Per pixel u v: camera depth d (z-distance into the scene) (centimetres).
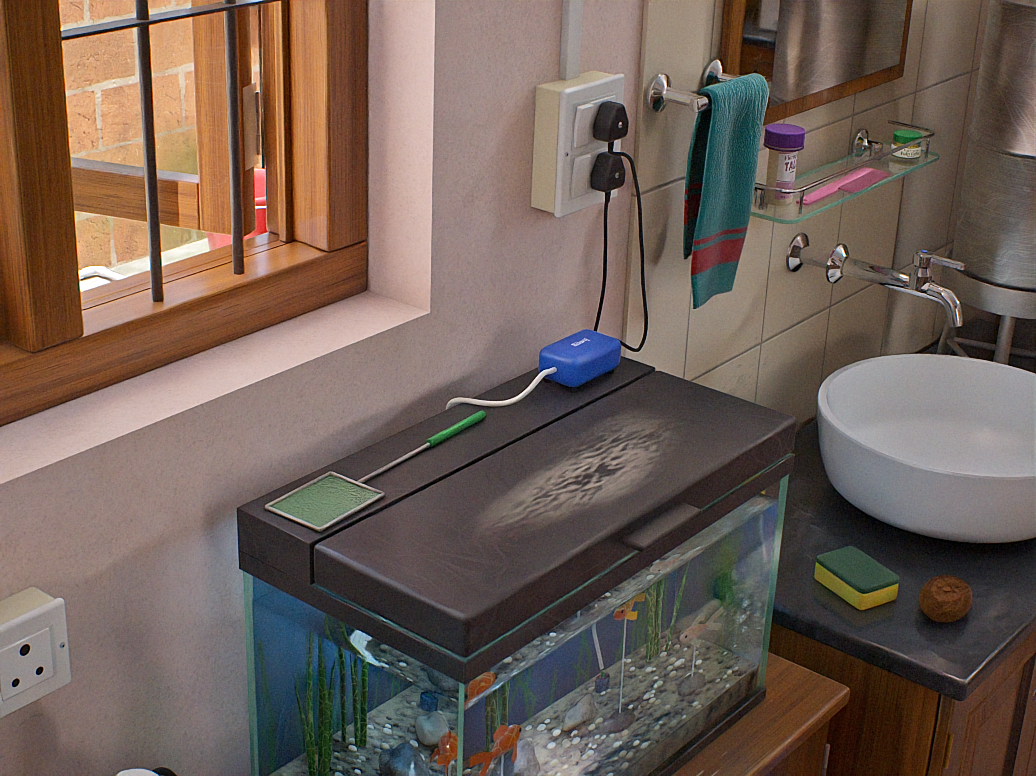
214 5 158.5
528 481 162.4
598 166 186.2
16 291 148.7
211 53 172.8
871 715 205.9
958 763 205.9
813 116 232.2
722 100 196.0
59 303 151.0
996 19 240.3
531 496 159.6
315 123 172.6
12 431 149.3
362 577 146.6
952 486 213.9
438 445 168.9
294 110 174.1
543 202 186.2
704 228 201.0
